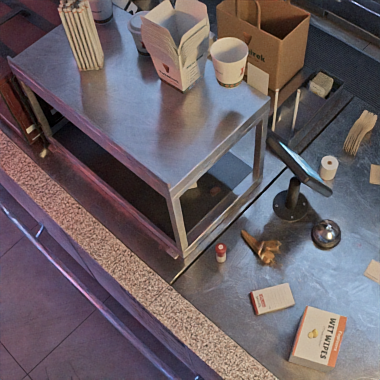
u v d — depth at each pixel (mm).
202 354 1242
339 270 1323
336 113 1591
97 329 2206
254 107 1151
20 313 2270
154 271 1370
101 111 1183
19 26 1494
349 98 1618
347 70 2863
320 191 1258
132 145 1124
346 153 1510
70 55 1293
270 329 1259
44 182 1547
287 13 1570
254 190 1471
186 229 1374
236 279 1337
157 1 1947
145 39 1060
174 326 1285
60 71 1265
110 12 1322
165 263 1377
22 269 2385
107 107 1187
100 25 1344
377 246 1347
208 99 1174
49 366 2132
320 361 1124
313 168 1492
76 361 2137
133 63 1255
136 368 2103
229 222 1425
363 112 1516
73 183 1536
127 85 1218
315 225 1366
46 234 2473
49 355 2158
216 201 1410
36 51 1315
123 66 1253
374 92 2764
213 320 1285
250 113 1143
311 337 1155
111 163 1505
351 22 2885
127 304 1921
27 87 1387
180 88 1171
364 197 1428
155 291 1338
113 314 2054
